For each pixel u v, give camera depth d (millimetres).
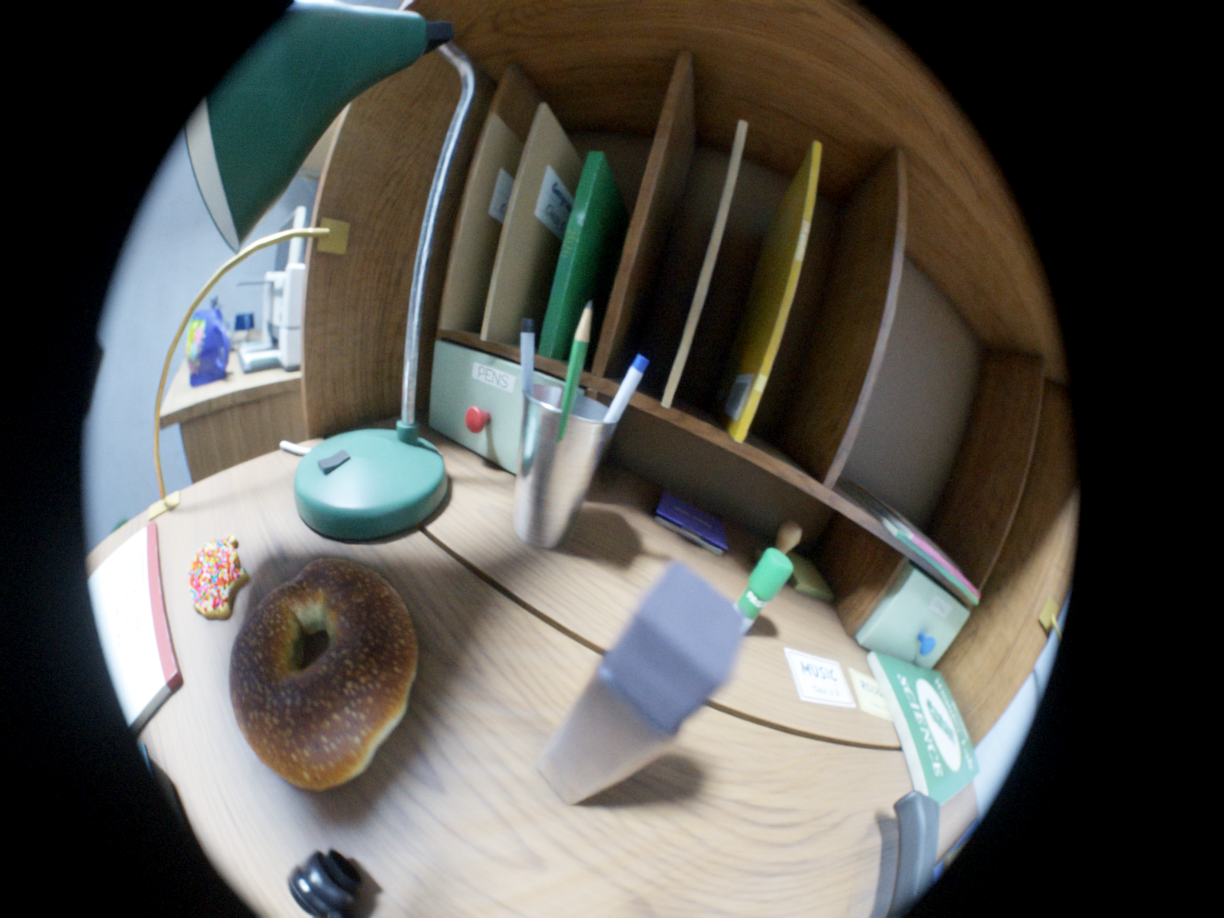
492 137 185
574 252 215
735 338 300
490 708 104
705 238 283
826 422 201
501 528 215
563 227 279
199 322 139
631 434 401
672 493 392
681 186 253
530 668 128
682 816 76
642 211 181
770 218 240
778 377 300
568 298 239
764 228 248
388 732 72
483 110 204
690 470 382
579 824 71
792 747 105
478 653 125
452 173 232
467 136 214
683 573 55
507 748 91
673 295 323
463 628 134
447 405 301
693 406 337
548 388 217
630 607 185
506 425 277
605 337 226
